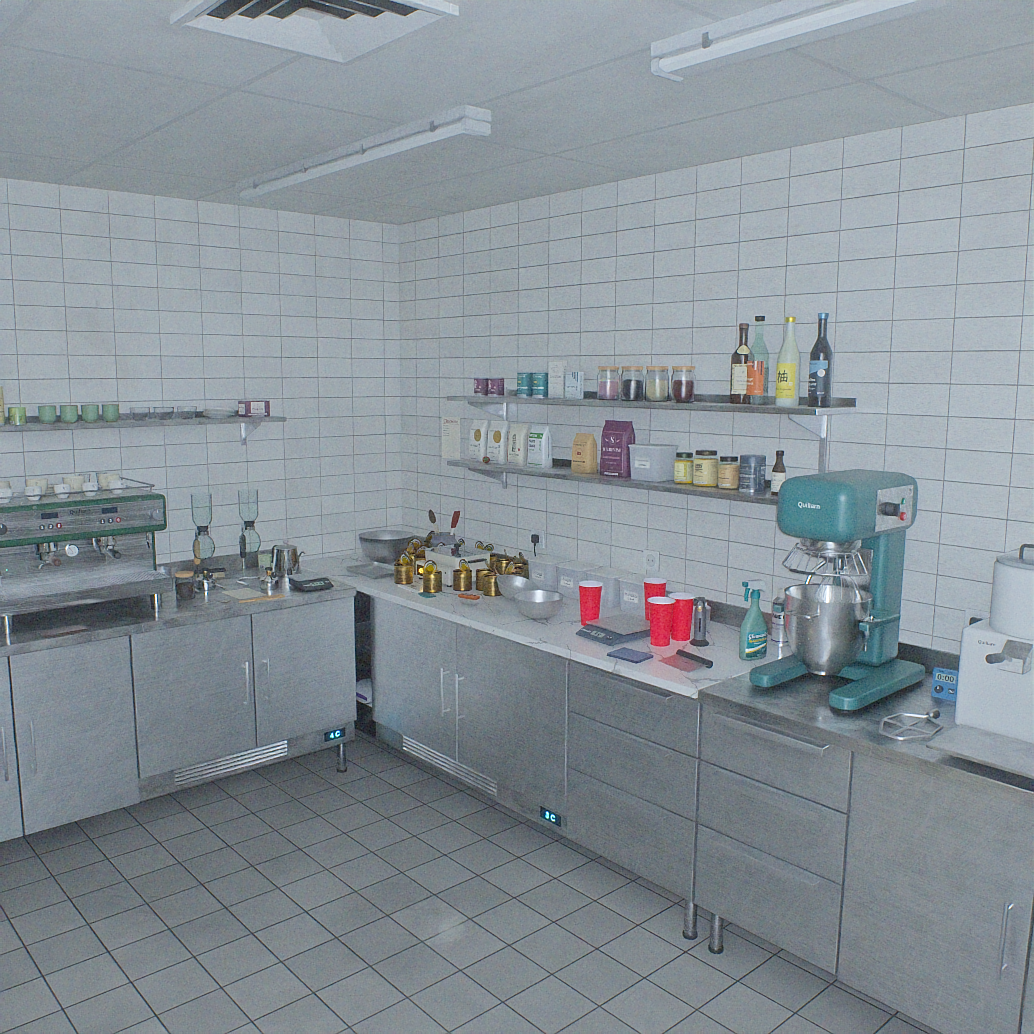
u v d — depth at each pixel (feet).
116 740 11.755
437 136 9.328
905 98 8.573
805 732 8.461
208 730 12.554
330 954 9.736
